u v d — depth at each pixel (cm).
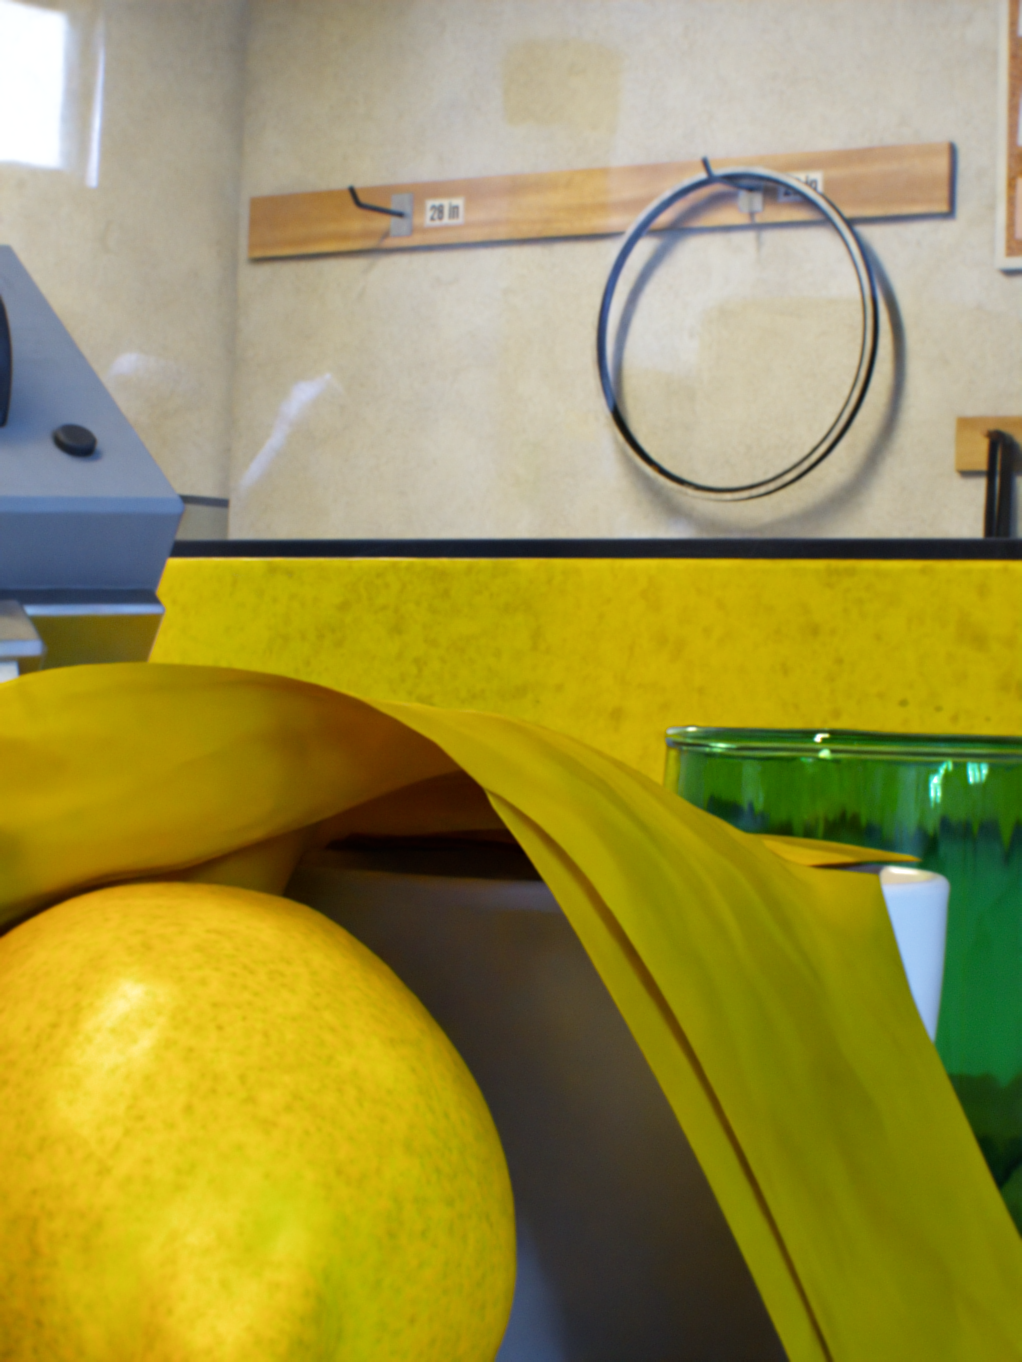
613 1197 41.7
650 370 580.5
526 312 596.8
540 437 594.3
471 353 604.0
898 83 551.7
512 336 598.6
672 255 578.3
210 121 630.4
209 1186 32.8
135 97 612.8
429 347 609.8
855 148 554.1
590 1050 41.4
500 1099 41.7
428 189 608.3
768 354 566.0
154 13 616.4
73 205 600.0
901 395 550.2
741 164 567.7
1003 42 537.7
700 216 572.5
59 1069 33.7
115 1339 32.7
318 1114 33.5
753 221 566.0
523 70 598.6
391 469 614.4
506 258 599.8
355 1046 34.3
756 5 569.0
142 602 46.0
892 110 552.3
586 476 588.1
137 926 35.3
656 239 580.4
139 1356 32.3
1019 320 537.2
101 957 34.7
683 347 576.5
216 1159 32.9
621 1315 42.3
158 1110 33.1
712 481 572.2
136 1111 33.2
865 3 555.8
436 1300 34.0
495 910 41.6
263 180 635.0
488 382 601.5
